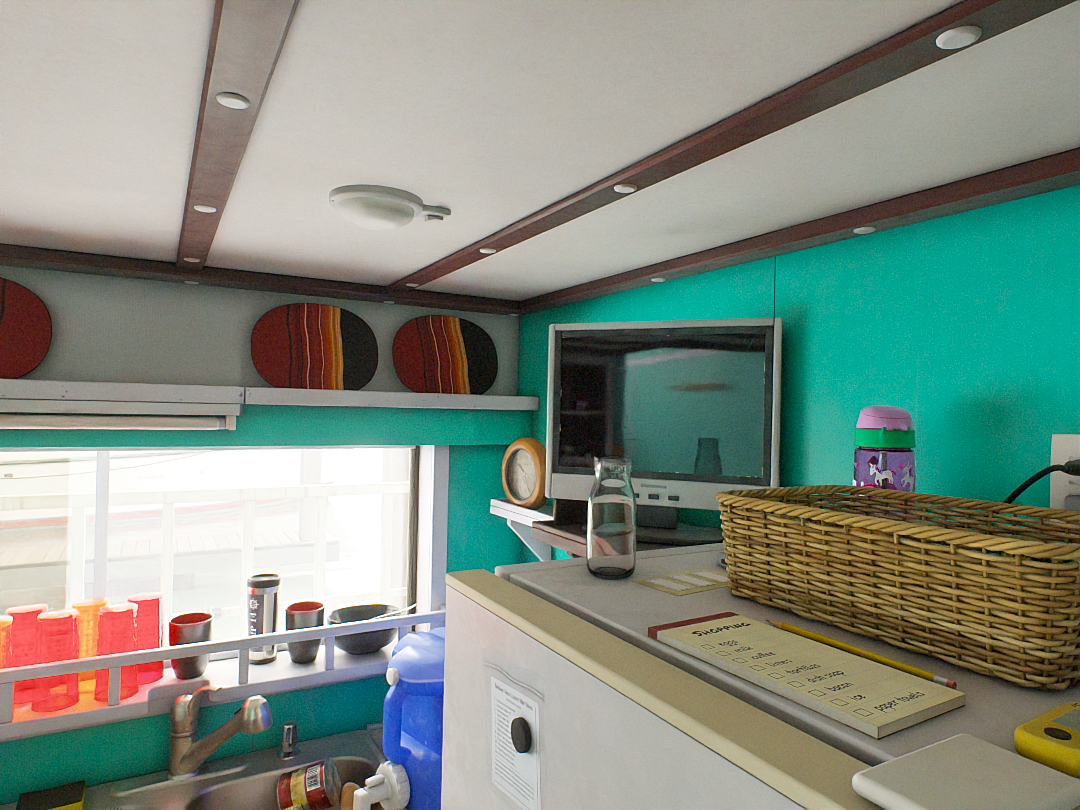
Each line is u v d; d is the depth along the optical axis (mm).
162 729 1457
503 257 1294
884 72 545
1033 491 794
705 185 860
